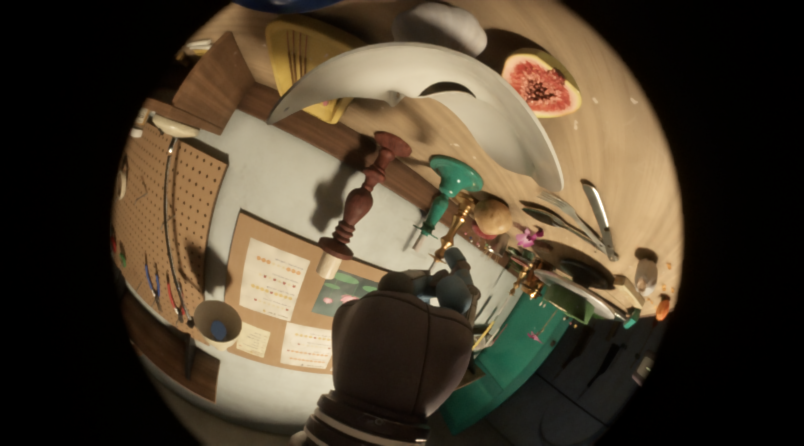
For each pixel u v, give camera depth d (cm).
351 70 5.5
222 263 28.6
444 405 107.9
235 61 8.9
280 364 42.0
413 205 46.4
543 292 96.1
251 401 40.7
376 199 41.6
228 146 22.6
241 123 22.3
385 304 7.6
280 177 30.7
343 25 6.8
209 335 19.6
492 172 21.9
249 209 29.4
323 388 55.5
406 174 41.1
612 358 56.1
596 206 10.2
